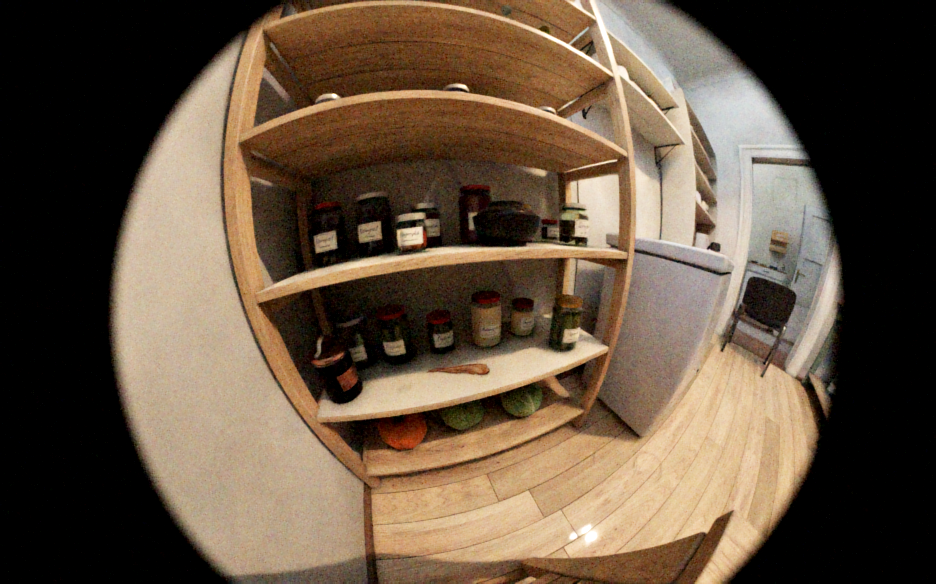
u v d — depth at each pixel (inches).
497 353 23.76
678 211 31.53
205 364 4.28
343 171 17.06
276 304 11.23
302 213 15.41
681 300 16.94
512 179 24.28
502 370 20.76
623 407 27.67
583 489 19.06
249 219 7.05
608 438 26.32
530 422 27.54
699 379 30.98
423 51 7.89
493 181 23.71
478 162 22.03
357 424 26.67
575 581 2.61
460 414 24.59
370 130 10.00
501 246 15.77
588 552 10.17
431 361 22.68
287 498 6.49
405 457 22.00
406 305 26.64
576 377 43.24
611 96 10.51
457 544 13.72
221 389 5.11
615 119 11.98
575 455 25.00
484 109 9.49
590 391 26.79
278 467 7.44
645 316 23.17
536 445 28.31
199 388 3.46
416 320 27.91
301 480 9.12
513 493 20.68
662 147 26.76
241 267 7.14
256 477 4.99
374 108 7.39
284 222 13.78
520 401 26.75
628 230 16.92
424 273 25.86
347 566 6.47
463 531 15.52
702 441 17.03
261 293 8.53
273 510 4.63
